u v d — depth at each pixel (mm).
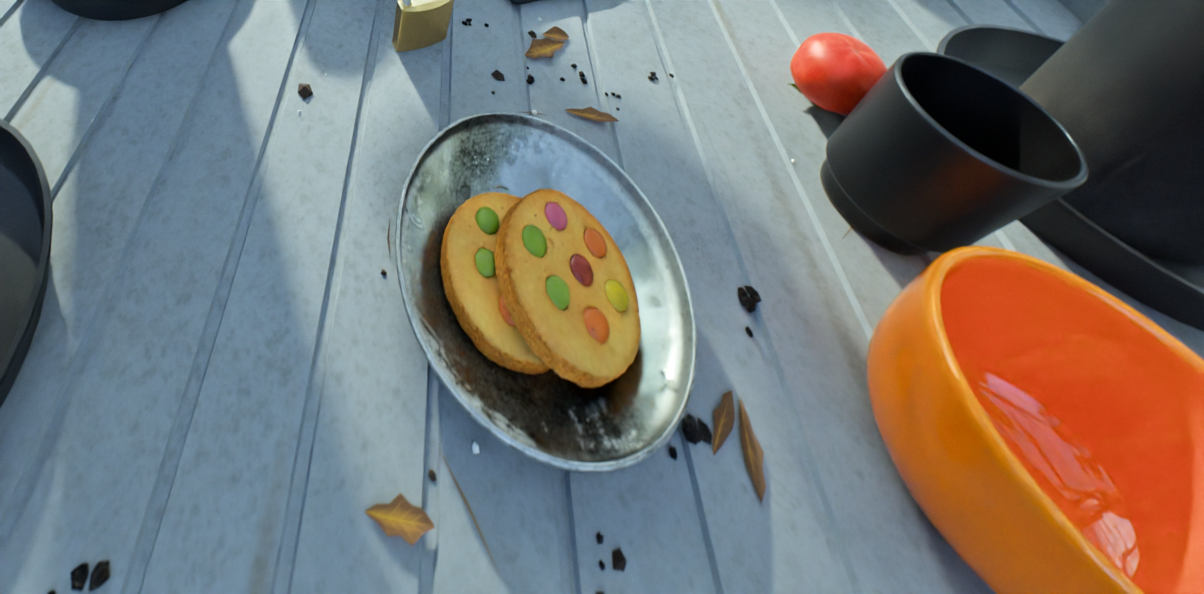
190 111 379
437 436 256
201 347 277
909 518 240
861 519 239
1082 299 238
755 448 254
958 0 507
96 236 311
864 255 326
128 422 251
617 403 254
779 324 296
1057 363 250
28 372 263
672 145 375
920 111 289
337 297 295
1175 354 221
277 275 301
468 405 236
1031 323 252
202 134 362
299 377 267
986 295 257
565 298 259
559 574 222
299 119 375
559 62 425
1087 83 339
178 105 378
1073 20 494
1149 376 227
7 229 307
